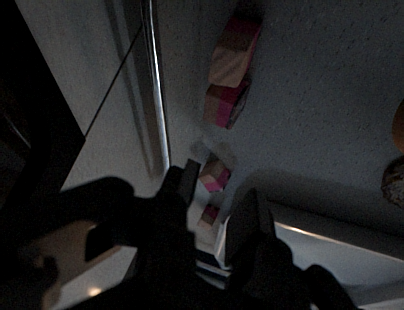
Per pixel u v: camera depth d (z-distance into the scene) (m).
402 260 0.264
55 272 0.054
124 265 0.613
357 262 0.353
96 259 0.077
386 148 0.201
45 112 0.240
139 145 0.433
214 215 0.395
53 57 0.227
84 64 0.261
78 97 0.272
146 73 0.364
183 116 0.260
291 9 0.151
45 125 0.250
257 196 0.096
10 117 0.578
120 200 0.065
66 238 0.056
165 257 0.050
